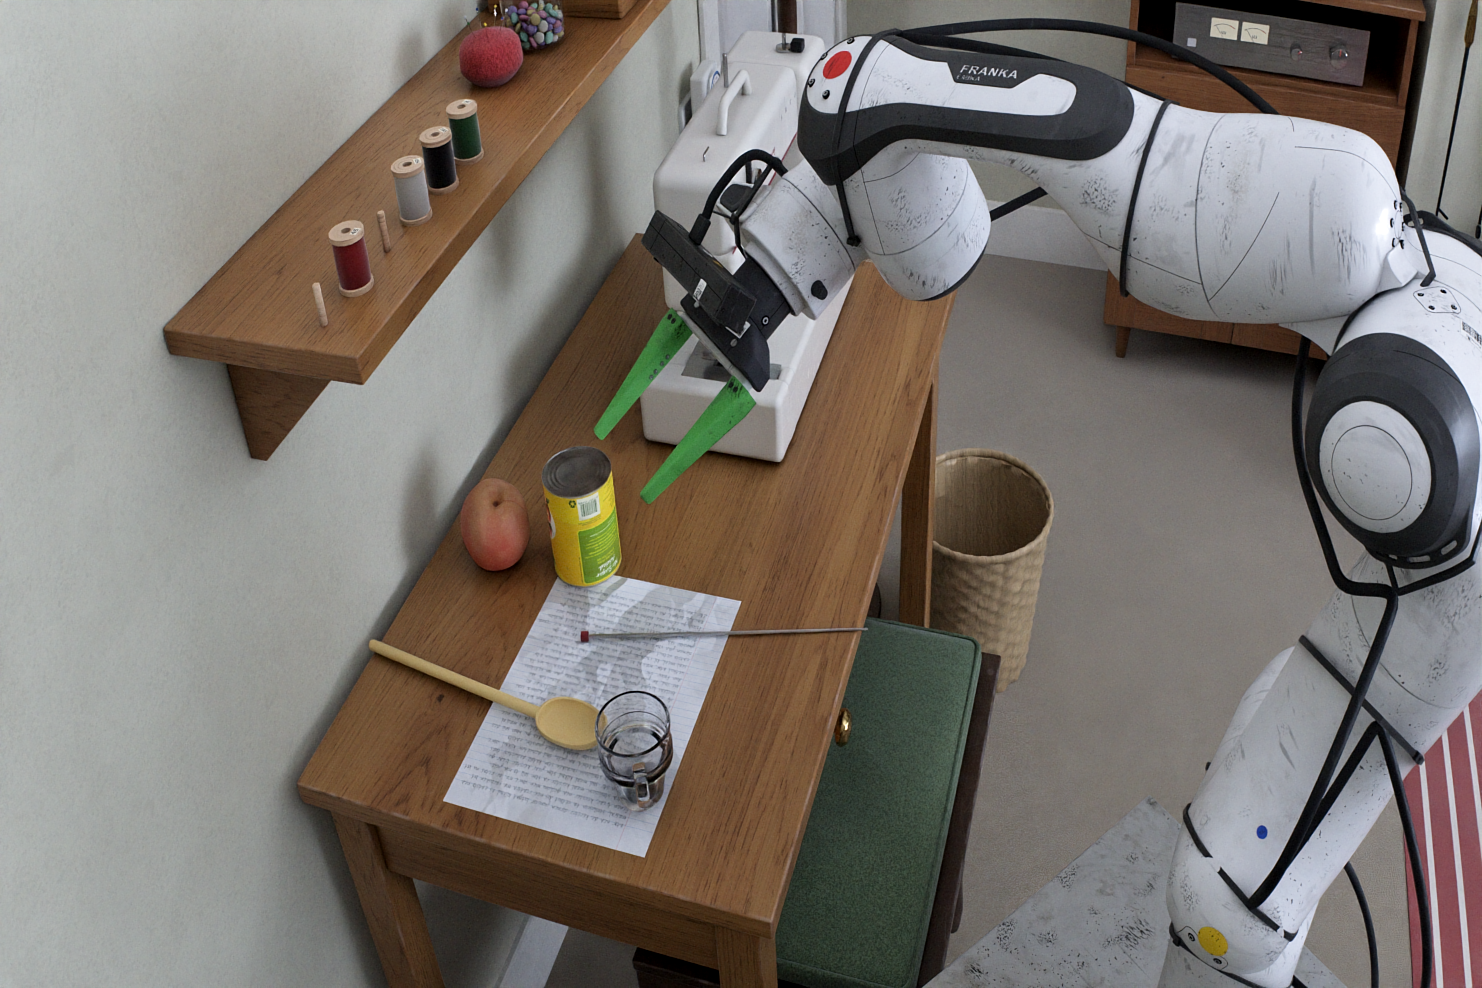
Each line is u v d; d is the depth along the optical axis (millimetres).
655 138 2025
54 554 904
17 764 882
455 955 1657
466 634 1354
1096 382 2936
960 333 3099
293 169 1142
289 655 1228
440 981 1447
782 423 1495
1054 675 2320
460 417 1518
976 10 3051
